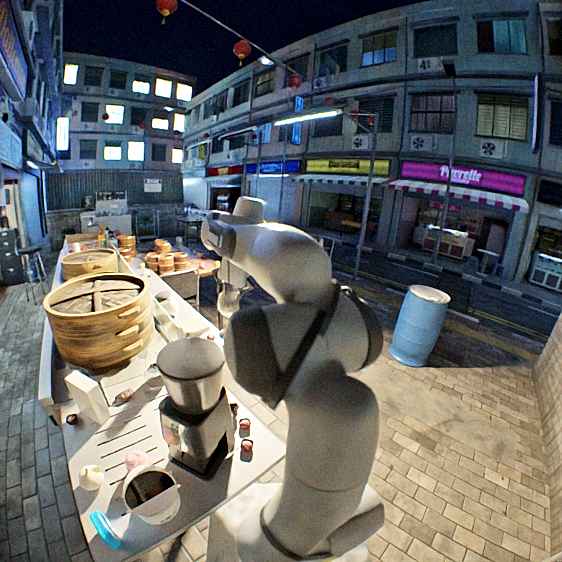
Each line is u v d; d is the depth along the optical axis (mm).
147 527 308
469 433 1325
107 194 5637
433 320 1957
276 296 317
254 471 478
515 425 1297
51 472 821
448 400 1682
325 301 295
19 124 3317
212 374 381
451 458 1160
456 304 3841
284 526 220
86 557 511
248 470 479
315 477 196
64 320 631
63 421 481
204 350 435
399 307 3573
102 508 315
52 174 4495
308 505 204
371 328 283
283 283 294
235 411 626
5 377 1293
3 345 1615
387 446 1321
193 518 349
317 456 195
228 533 440
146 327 881
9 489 613
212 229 498
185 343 448
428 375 2020
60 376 631
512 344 2511
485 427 1347
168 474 363
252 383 235
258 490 573
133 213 6296
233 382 1859
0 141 2182
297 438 214
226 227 436
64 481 807
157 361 387
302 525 208
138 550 260
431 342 2044
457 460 1136
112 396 618
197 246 6430
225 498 404
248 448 528
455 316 3349
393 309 3482
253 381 234
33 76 3031
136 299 805
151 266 1837
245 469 480
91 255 1552
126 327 771
